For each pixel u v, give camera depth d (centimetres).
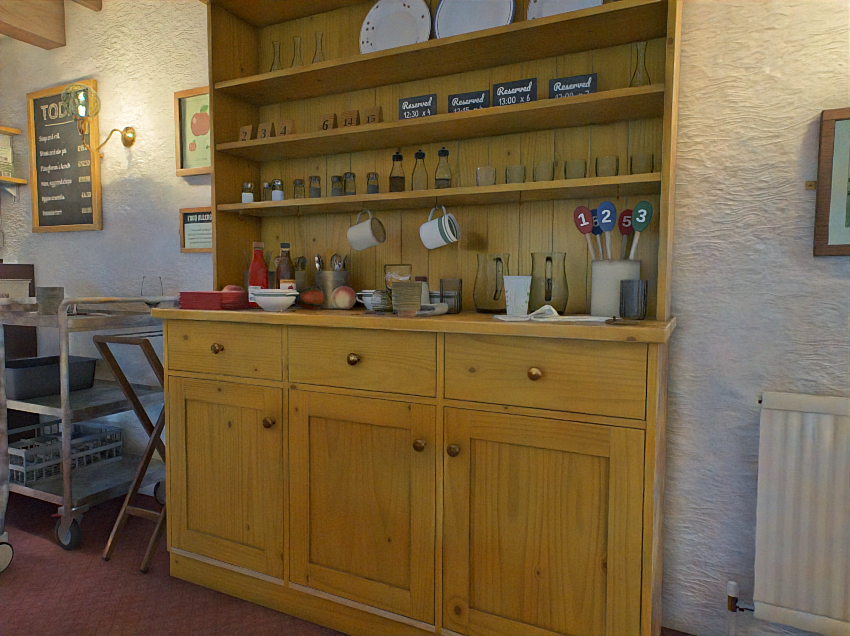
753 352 150.6
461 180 182.3
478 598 140.3
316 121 205.9
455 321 135.0
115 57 254.0
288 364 162.0
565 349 126.7
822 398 137.8
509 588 136.6
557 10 164.8
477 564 140.0
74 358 261.4
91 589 182.3
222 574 179.3
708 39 151.3
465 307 184.0
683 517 160.2
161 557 202.8
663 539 161.8
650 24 146.5
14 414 282.4
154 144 246.0
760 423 144.5
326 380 156.3
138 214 253.0
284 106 211.9
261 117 217.0
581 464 127.3
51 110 273.9
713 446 156.0
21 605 173.7
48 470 240.6
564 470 129.1
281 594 168.9
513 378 132.4
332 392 155.6
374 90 194.6
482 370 135.7
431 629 145.8
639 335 116.8
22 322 210.9
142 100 247.8
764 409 143.9
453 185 183.6
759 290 149.0
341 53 199.7
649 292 159.2
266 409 166.4
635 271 146.0
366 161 197.5
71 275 276.5
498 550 137.3
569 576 129.9
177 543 186.3
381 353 148.0
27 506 248.2
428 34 181.4
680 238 156.7
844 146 138.7
